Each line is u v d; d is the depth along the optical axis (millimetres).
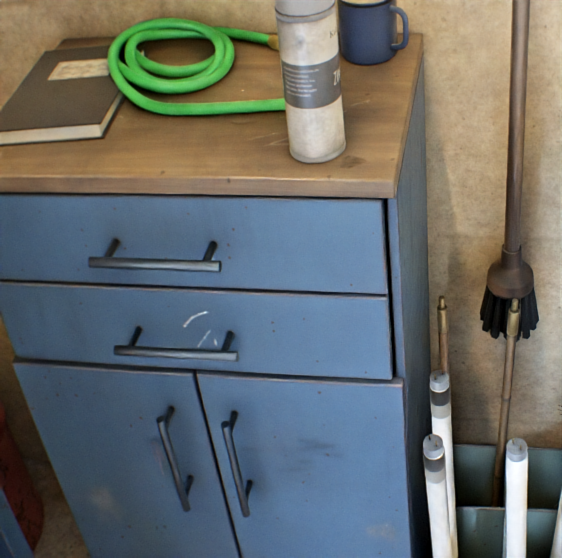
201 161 941
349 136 975
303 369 1072
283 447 1158
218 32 1146
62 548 1633
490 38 1195
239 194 927
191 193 930
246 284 1002
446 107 1261
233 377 1091
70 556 1620
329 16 852
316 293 1006
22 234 984
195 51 1165
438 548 1097
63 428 1177
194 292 1015
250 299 1014
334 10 862
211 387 1104
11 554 1253
